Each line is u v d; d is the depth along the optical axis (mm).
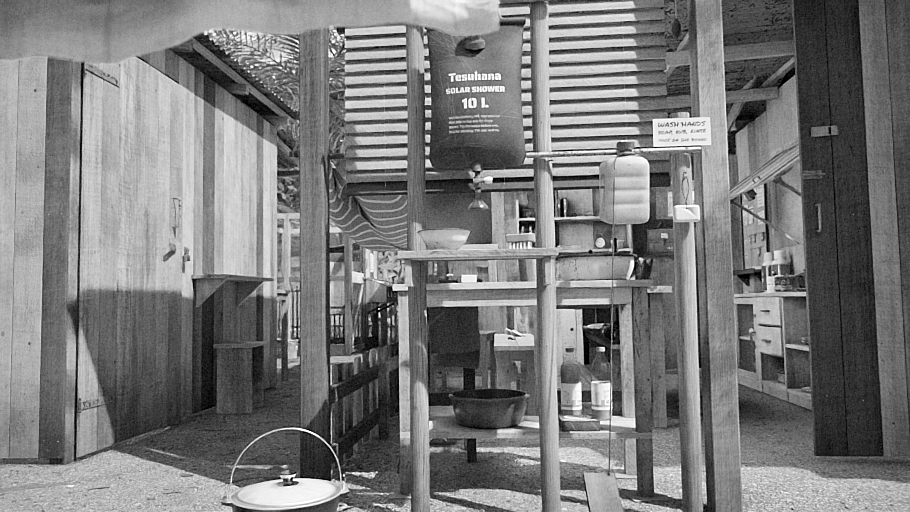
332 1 634
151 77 3872
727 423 2253
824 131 3025
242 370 4538
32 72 3241
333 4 633
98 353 3331
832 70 3053
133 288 3640
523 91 2526
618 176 2108
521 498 2477
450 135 2165
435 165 2205
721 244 2290
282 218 9492
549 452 2182
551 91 2513
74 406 3198
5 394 3153
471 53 2186
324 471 2445
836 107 3041
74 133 3241
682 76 5386
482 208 2159
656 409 3796
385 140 2549
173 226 4068
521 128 2173
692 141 2198
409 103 2307
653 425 3824
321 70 2536
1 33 671
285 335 6382
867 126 3024
